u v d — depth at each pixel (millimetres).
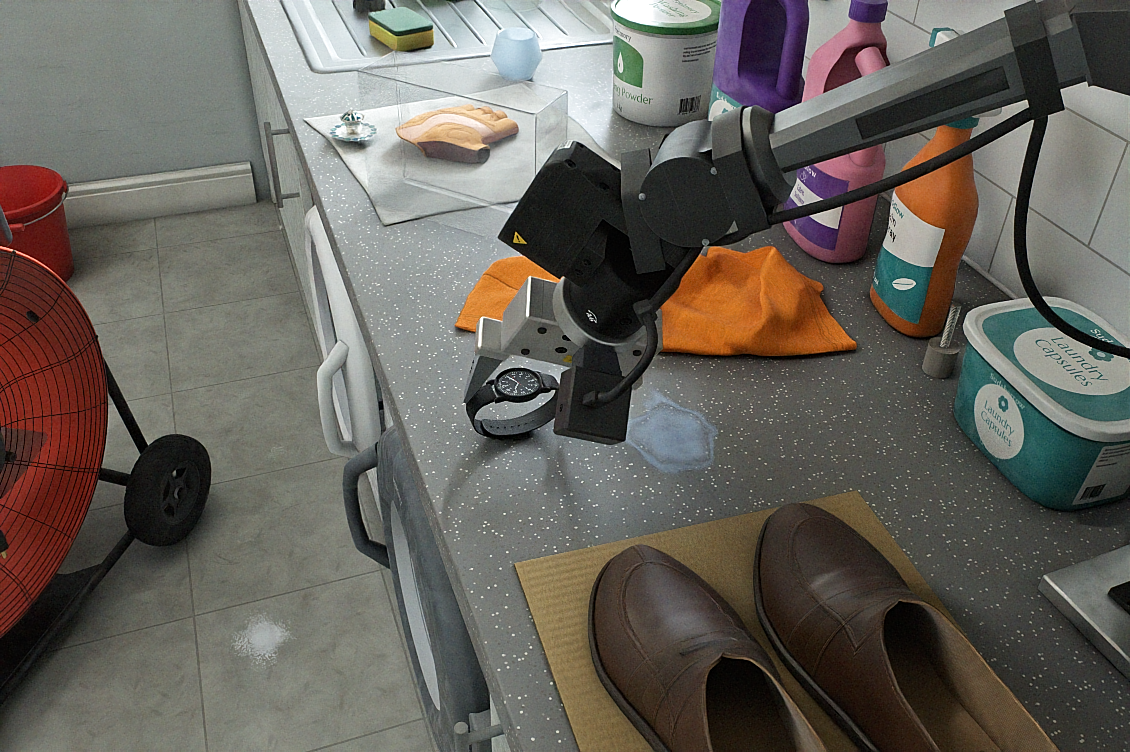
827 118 529
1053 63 479
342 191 1147
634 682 603
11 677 1641
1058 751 526
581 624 671
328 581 1873
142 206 2892
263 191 3010
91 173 2808
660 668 587
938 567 723
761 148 545
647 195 571
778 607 657
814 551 672
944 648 609
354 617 1809
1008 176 984
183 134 2833
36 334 1747
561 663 646
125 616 1798
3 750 1588
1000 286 1018
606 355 661
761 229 554
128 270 2695
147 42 2663
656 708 586
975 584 711
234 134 2882
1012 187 982
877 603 597
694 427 837
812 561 665
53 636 1709
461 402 855
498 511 755
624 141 1270
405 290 989
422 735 1627
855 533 694
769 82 1090
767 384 886
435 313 959
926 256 896
